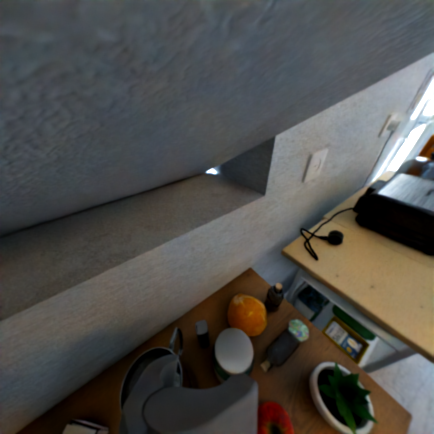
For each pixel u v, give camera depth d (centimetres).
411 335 32.5
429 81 69.9
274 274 80.3
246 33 5.9
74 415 32.5
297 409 32.1
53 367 29.1
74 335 28.4
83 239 31.7
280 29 6.3
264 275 72.2
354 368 36.4
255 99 11.8
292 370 36.5
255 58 7.4
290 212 55.8
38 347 25.5
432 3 8.1
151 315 38.4
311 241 52.6
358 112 49.3
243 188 45.2
